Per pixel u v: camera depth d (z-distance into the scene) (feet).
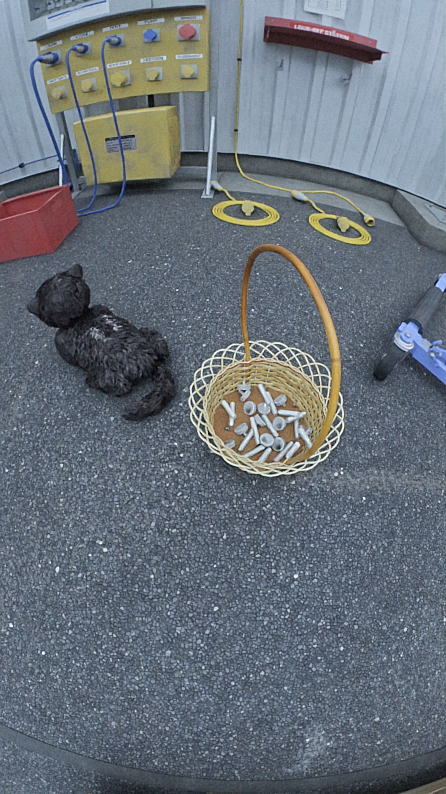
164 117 2.592
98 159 3.231
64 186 3.009
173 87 2.252
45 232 3.002
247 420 2.221
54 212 3.001
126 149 3.104
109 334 2.083
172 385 2.330
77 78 1.859
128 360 2.131
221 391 2.201
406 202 3.762
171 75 2.036
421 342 2.321
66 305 1.897
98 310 2.184
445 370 2.115
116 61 1.682
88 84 1.970
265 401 2.222
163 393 2.244
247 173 4.542
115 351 2.115
